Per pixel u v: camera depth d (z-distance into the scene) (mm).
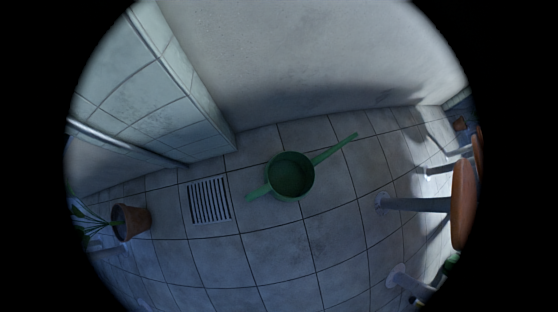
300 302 404
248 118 527
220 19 148
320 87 424
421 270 364
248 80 330
